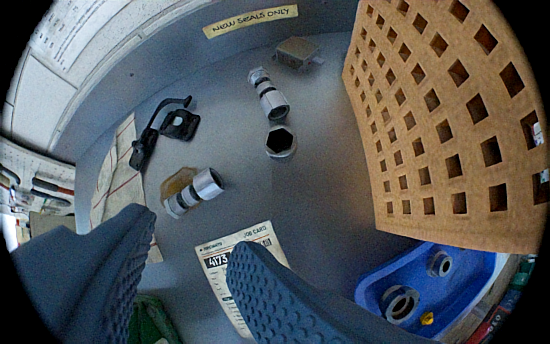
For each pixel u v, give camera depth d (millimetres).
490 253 92
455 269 124
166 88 257
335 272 164
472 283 101
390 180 135
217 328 161
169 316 170
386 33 86
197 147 218
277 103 182
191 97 228
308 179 190
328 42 233
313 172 191
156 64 202
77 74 132
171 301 176
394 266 125
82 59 117
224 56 246
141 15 130
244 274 54
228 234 189
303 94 214
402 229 113
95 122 229
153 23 158
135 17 126
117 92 206
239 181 200
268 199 191
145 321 140
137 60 175
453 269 125
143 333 120
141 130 245
